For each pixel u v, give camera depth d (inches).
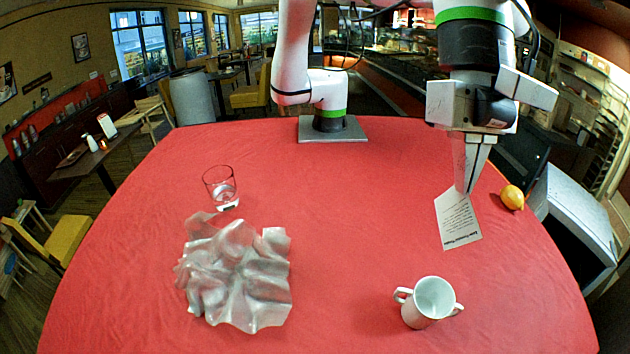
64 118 71.08
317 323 13.12
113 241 17.77
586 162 30.18
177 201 23.05
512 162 36.67
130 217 20.77
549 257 13.66
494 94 6.42
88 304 11.50
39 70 44.26
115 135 46.92
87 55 79.97
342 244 18.43
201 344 11.41
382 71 135.17
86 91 88.62
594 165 50.86
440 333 11.42
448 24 6.47
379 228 19.64
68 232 32.92
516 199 18.48
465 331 11.04
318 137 33.11
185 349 10.90
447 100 7.37
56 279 36.35
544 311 9.62
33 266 33.34
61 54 57.47
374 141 33.05
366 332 12.37
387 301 14.06
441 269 15.60
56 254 27.13
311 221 20.63
